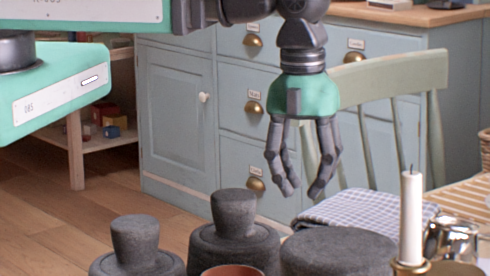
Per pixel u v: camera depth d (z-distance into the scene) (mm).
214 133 3704
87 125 4485
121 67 5055
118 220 1280
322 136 1303
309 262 1126
